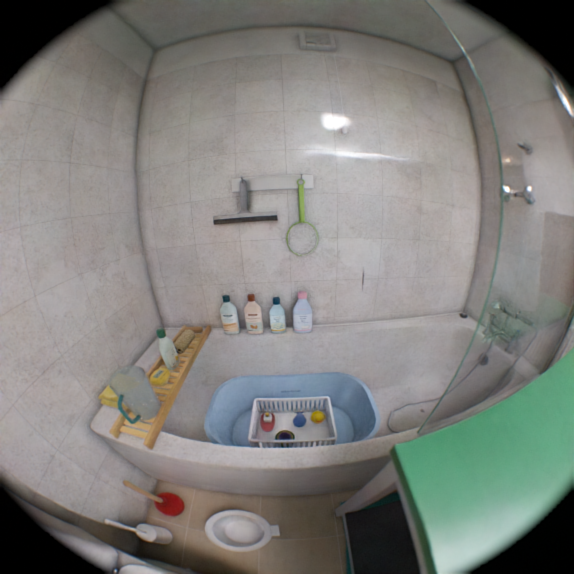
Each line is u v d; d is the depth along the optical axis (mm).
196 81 556
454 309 1019
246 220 786
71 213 412
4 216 164
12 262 216
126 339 699
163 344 660
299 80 585
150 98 563
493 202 691
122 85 385
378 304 988
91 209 500
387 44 436
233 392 926
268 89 604
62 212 374
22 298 252
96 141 420
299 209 801
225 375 1014
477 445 167
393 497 493
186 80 546
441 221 832
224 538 309
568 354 222
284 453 409
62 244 395
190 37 390
